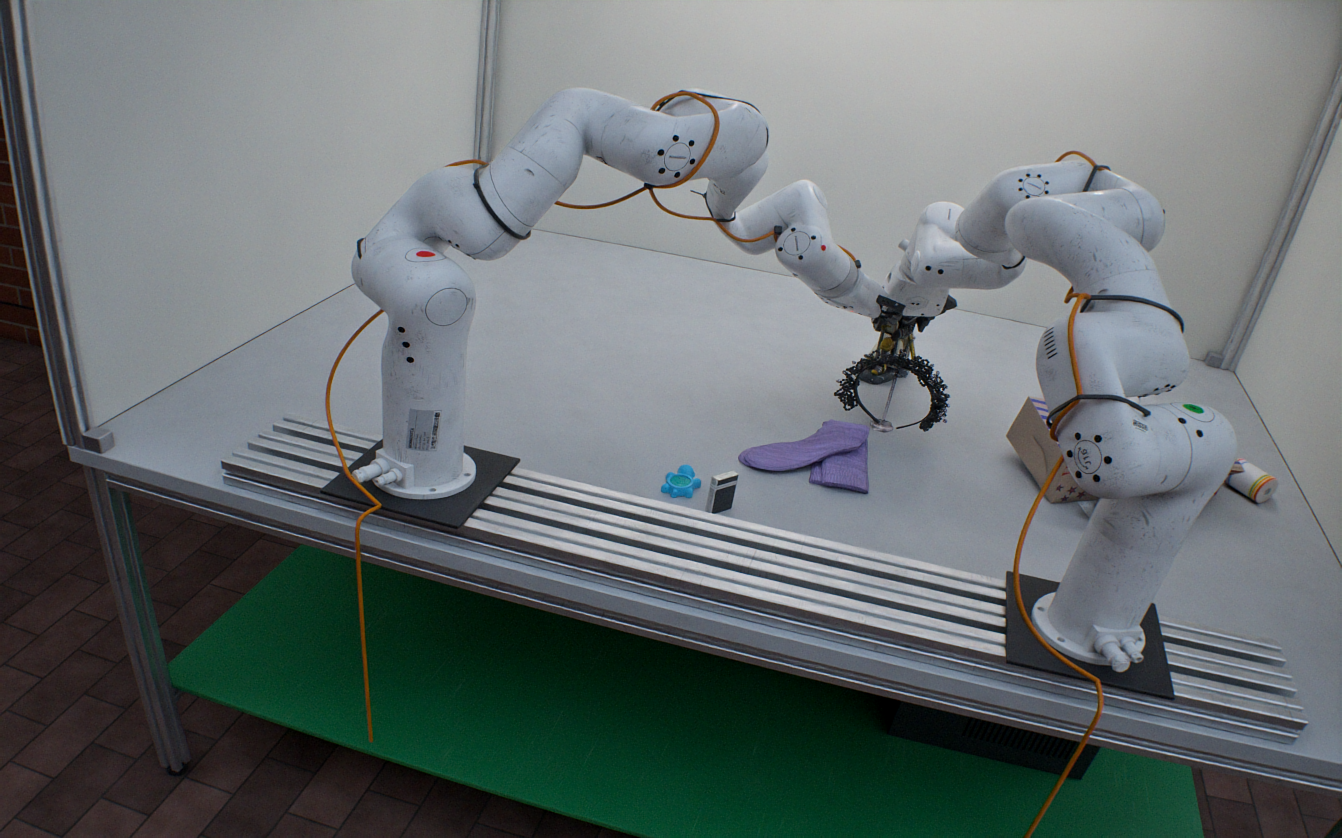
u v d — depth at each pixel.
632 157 1.068
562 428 1.463
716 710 1.657
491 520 1.167
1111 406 0.883
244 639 1.676
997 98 1.900
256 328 1.627
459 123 2.123
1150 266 0.964
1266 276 1.893
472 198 1.060
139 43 1.191
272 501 1.212
